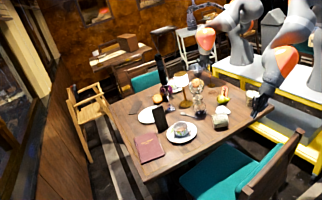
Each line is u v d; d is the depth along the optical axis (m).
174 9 4.135
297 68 1.471
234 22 1.227
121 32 3.879
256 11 1.179
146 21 3.998
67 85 3.011
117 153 2.215
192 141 1.060
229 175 1.108
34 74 1.571
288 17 0.810
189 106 1.341
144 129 1.252
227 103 1.272
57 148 1.366
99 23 3.608
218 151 1.297
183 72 1.262
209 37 1.258
